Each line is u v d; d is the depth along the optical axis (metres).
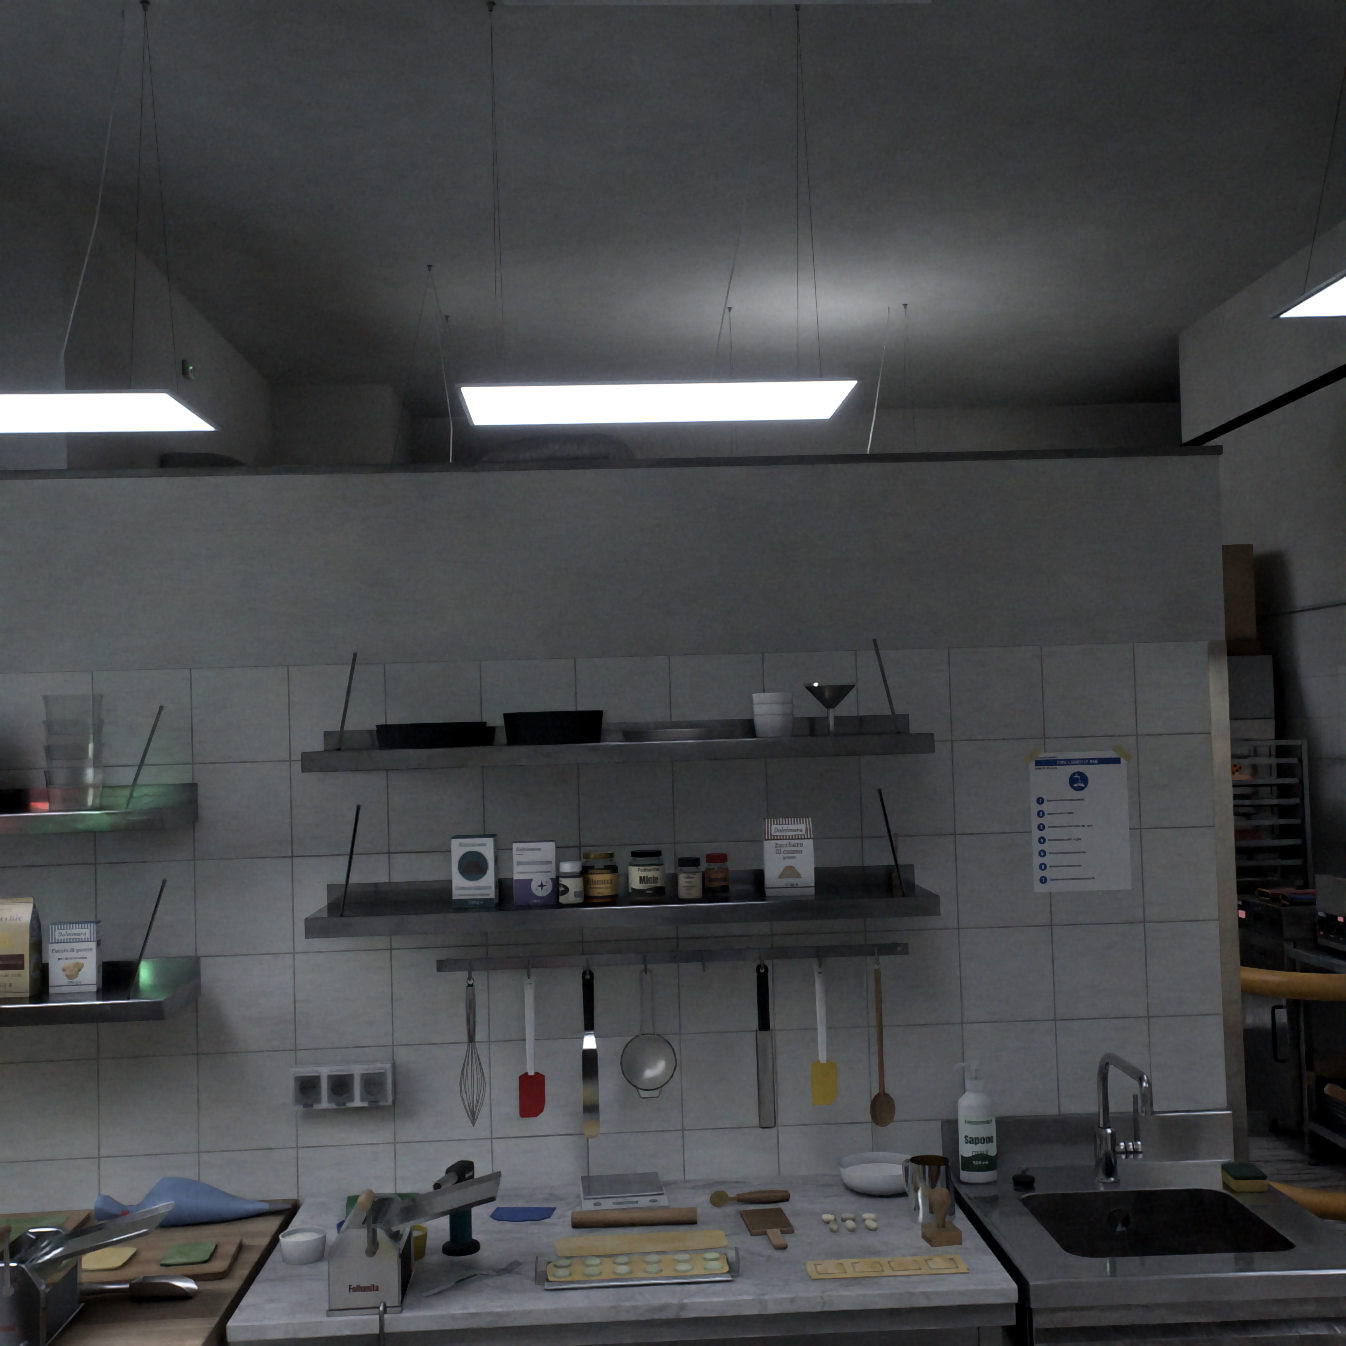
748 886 3.432
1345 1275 2.762
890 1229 3.034
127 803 3.121
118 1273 2.884
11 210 6.374
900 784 3.459
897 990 3.445
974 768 3.468
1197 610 3.502
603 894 3.211
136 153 6.254
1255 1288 2.754
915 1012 3.446
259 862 3.387
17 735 3.371
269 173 6.504
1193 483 3.510
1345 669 7.664
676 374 10.388
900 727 3.459
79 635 3.383
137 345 7.385
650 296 8.494
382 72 5.547
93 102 5.754
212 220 7.072
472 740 3.213
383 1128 3.383
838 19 5.235
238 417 9.413
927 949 3.451
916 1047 3.443
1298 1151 6.825
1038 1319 2.782
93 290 6.766
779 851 3.267
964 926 3.456
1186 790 3.489
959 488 3.485
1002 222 7.418
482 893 3.241
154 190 6.674
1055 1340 2.760
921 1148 3.437
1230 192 7.110
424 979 3.397
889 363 10.258
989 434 11.788
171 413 4.965
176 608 3.395
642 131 6.152
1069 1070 3.458
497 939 3.407
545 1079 3.403
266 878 3.387
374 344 9.370
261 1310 2.715
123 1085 3.360
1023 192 7.007
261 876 3.387
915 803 3.459
